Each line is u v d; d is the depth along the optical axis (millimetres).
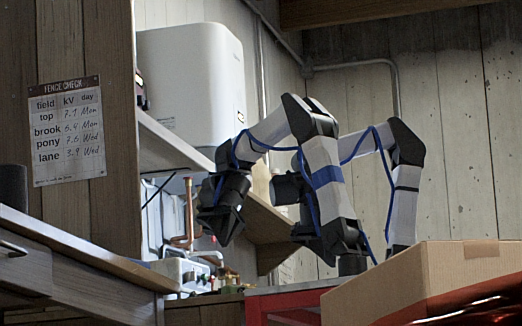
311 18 6152
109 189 3257
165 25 4686
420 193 6326
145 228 4298
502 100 6307
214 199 3365
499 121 6295
